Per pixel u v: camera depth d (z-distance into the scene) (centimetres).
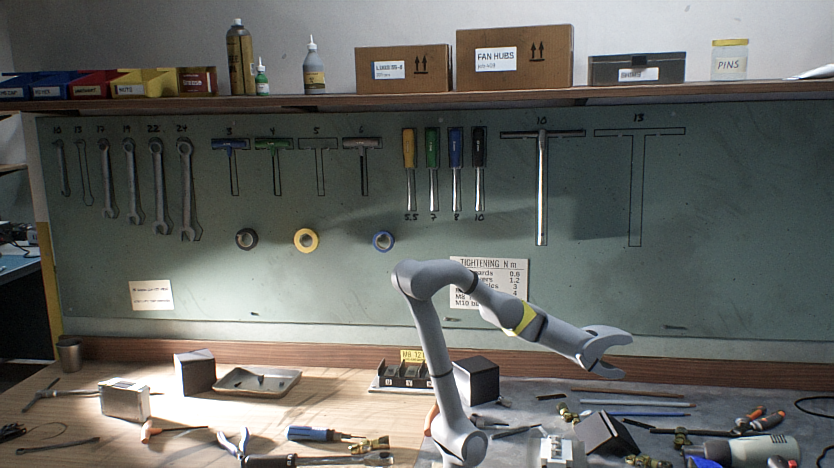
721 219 185.3
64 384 208.9
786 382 190.2
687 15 178.4
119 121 209.2
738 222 184.7
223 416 185.7
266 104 177.3
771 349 192.1
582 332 152.9
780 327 188.5
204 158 207.0
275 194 202.8
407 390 194.0
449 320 204.3
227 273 213.5
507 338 204.4
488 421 173.9
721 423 174.2
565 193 190.8
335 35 194.8
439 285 133.2
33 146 218.1
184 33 202.2
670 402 183.1
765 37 176.4
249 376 208.8
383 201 200.2
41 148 215.5
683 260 189.2
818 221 181.3
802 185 180.2
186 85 187.4
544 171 190.5
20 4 209.1
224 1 198.2
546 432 172.1
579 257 193.8
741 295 188.5
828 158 177.8
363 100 172.8
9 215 477.6
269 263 210.5
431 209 195.4
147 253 216.8
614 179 187.8
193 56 203.1
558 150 188.7
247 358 217.3
